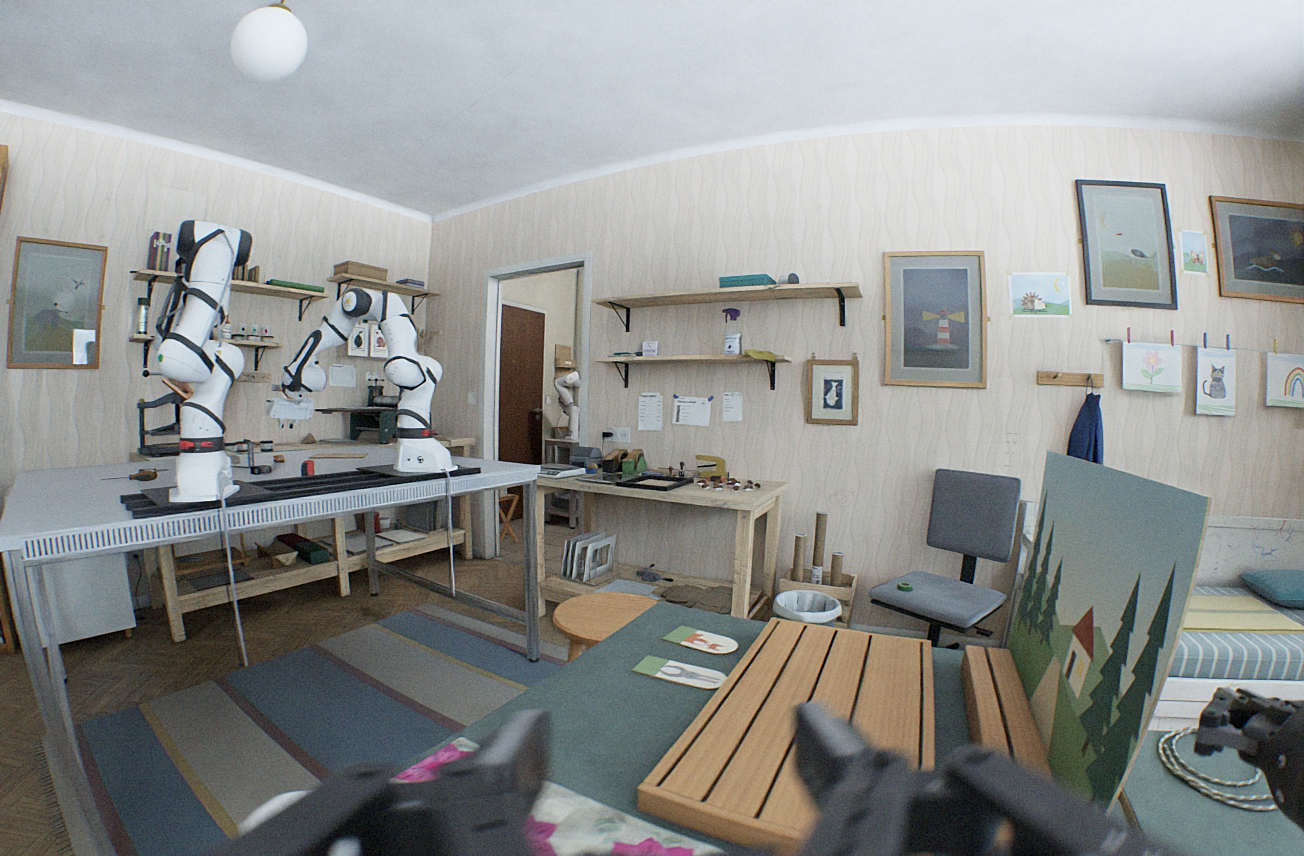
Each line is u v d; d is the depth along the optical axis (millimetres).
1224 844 226
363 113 2123
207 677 1588
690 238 2729
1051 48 1344
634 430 2955
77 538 686
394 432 3061
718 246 2656
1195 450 1586
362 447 2602
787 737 486
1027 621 562
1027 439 1988
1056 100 1650
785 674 624
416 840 77
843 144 2295
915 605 1753
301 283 2859
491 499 3608
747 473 2649
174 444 2019
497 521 3653
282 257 2716
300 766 1235
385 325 1616
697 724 516
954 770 76
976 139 1979
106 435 1881
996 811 63
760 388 2594
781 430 2553
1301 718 120
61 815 718
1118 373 1762
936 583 1965
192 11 1144
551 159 2833
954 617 1612
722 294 2474
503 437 4651
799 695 570
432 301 3757
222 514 983
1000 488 1860
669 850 361
